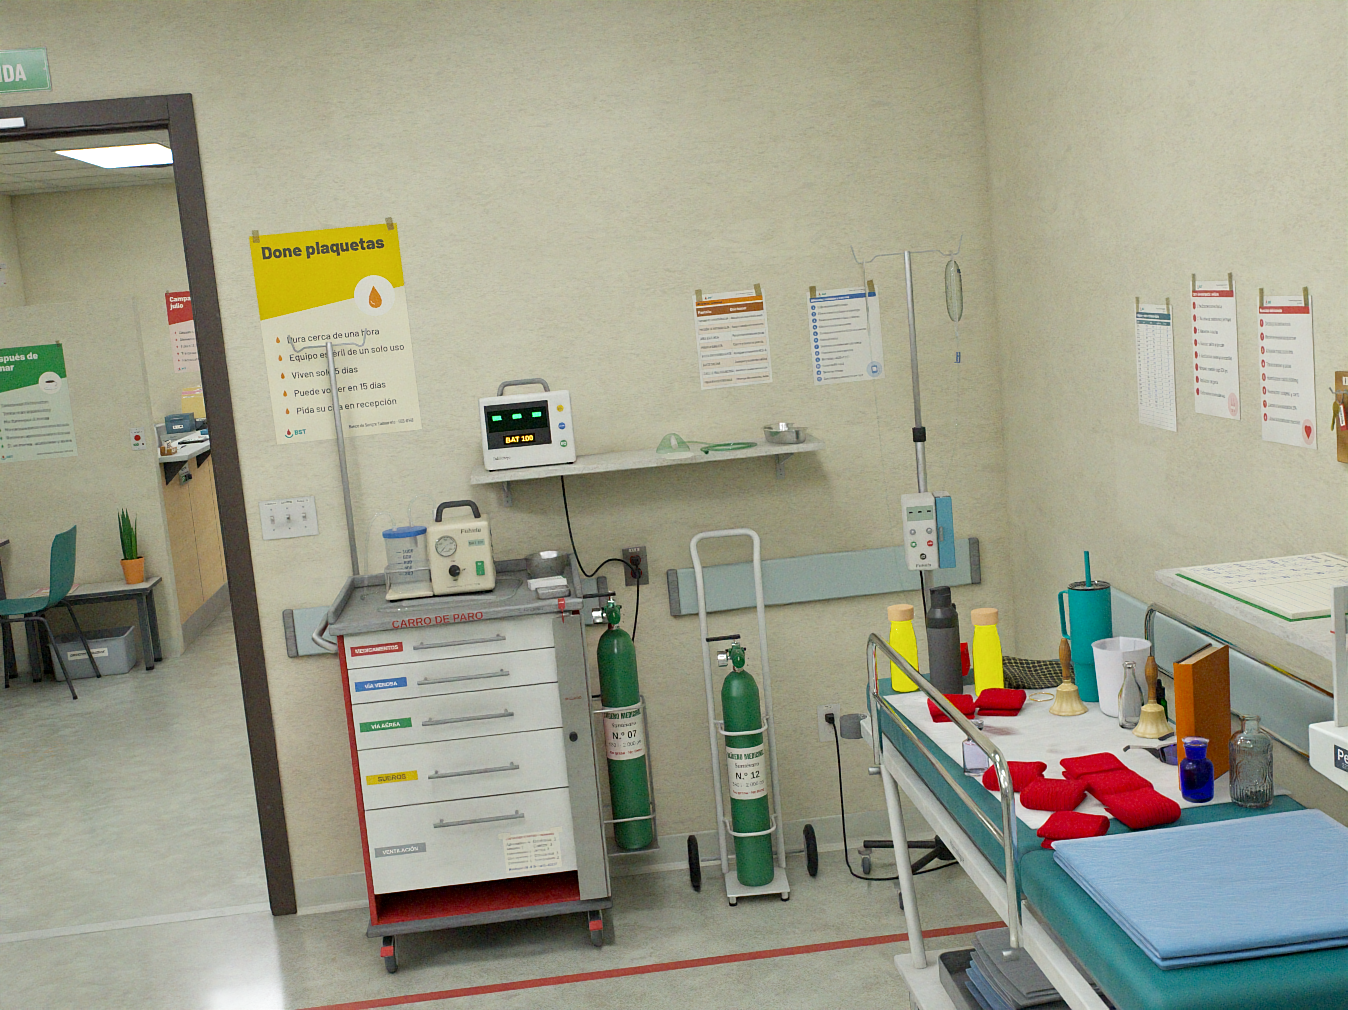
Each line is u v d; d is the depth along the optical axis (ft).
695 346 15.562
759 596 15.244
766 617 15.991
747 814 15.095
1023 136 14.406
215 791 20.253
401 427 15.385
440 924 14.109
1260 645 10.616
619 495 15.684
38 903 16.840
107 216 38.889
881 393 15.801
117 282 39.117
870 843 15.576
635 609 15.851
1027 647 15.871
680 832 16.202
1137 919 7.508
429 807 13.997
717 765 15.469
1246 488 10.584
